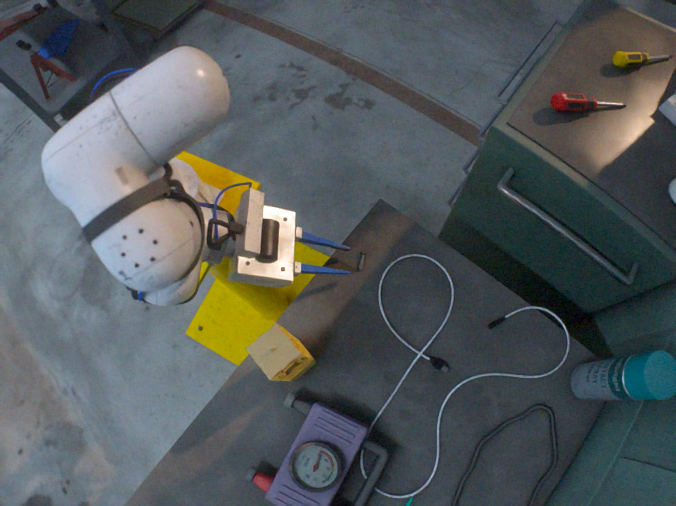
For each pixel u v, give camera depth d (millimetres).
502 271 981
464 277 640
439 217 1547
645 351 537
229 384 596
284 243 564
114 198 249
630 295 661
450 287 636
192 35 2022
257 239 481
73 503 1192
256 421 575
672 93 627
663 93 627
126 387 1358
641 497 353
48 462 1247
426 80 1800
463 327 612
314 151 1676
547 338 598
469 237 964
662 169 564
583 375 529
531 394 569
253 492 536
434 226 1534
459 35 1921
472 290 632
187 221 305
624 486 386
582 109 585
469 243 989
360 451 554
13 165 1787
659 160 570
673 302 534
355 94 1781
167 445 1282
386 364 598
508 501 512
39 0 2399
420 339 609
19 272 1548
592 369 511
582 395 534
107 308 1471
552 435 538
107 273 1523
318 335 618
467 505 516
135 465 1252
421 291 635
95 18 2224
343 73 1833
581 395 537
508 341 600
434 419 566
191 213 373
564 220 657
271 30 1983
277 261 549
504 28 1947
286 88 1814
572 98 571
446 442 553
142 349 1409
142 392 1351
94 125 237
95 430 1297
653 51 672
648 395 380
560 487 509
